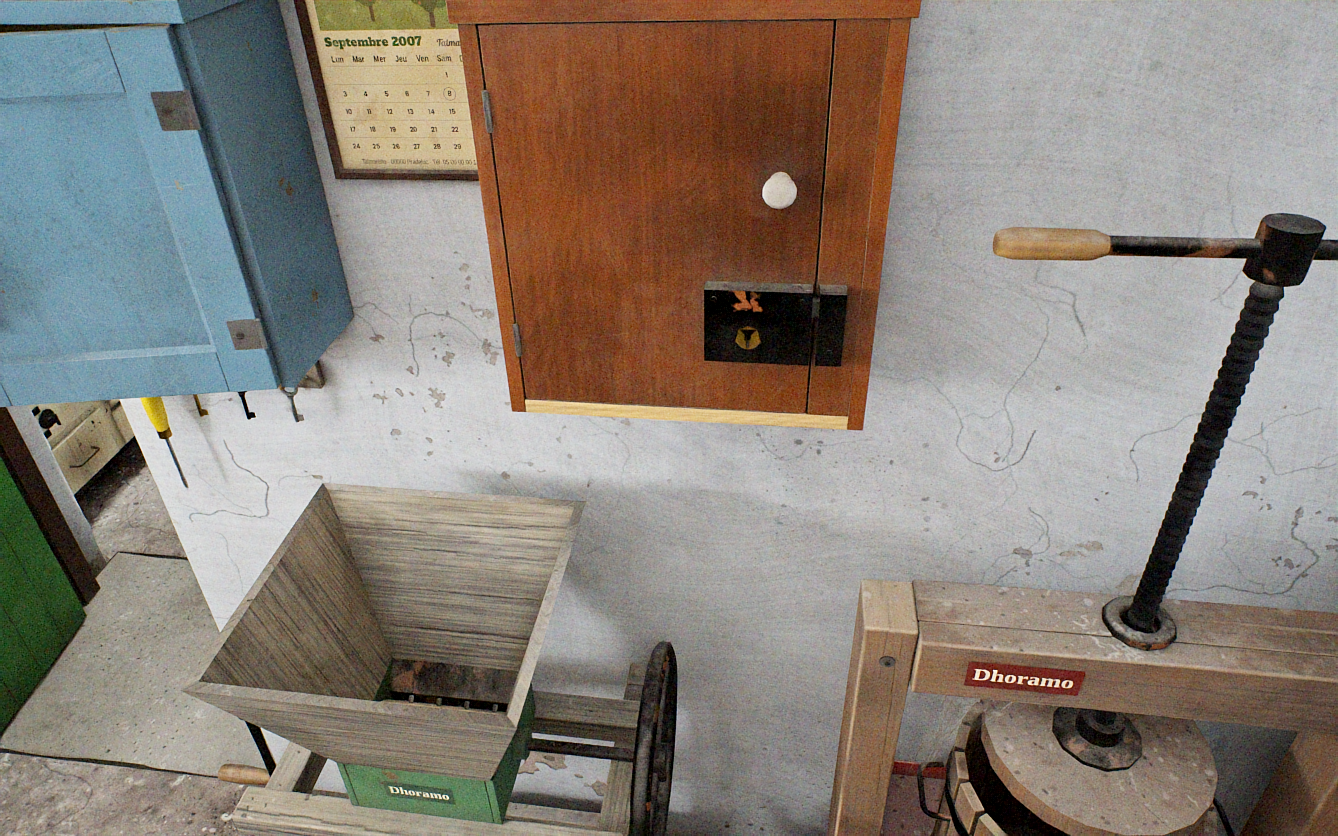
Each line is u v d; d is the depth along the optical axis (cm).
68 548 250.8
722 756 174.9
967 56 98.9
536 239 95.6
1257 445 119.9
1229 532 128.4
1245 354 79.3
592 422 135.0
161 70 91.9
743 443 132.6
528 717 137.7
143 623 251.6
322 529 130.6
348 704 101.4
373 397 138.9
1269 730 148.7
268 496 154.7
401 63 107.7
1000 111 101.6
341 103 111.7
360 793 127.8
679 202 90.9
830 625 150.5
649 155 88.7
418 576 134.6
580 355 102.9
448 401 136.9
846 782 116.8
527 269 97.8
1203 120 98.9
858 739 111.6
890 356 120.9
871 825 121.1
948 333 117.7
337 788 203.8
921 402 124.1
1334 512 124.0
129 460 315.5
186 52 92.8
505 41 84.7
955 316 116.3
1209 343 112.9
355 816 128.7
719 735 171.4
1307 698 95.1
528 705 137.4
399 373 135.5
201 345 110.2
